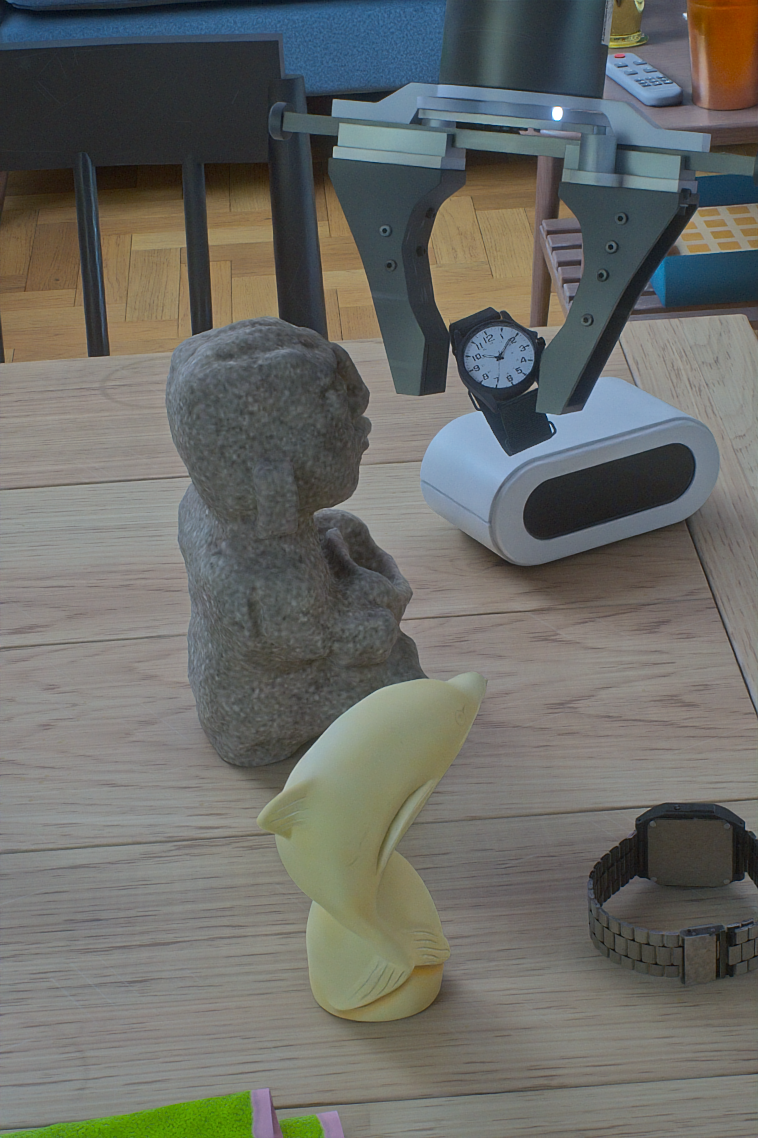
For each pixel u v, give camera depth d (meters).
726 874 0.926
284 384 0.957
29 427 1.328
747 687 1.062
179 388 0.966
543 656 1.089
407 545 1.188
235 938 0.920
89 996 0.894
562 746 1.025
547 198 3.334
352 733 0.845
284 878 0.952
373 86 3.828
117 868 0.964
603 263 0.909
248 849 0.971
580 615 1.120
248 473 0.960
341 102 0.945
